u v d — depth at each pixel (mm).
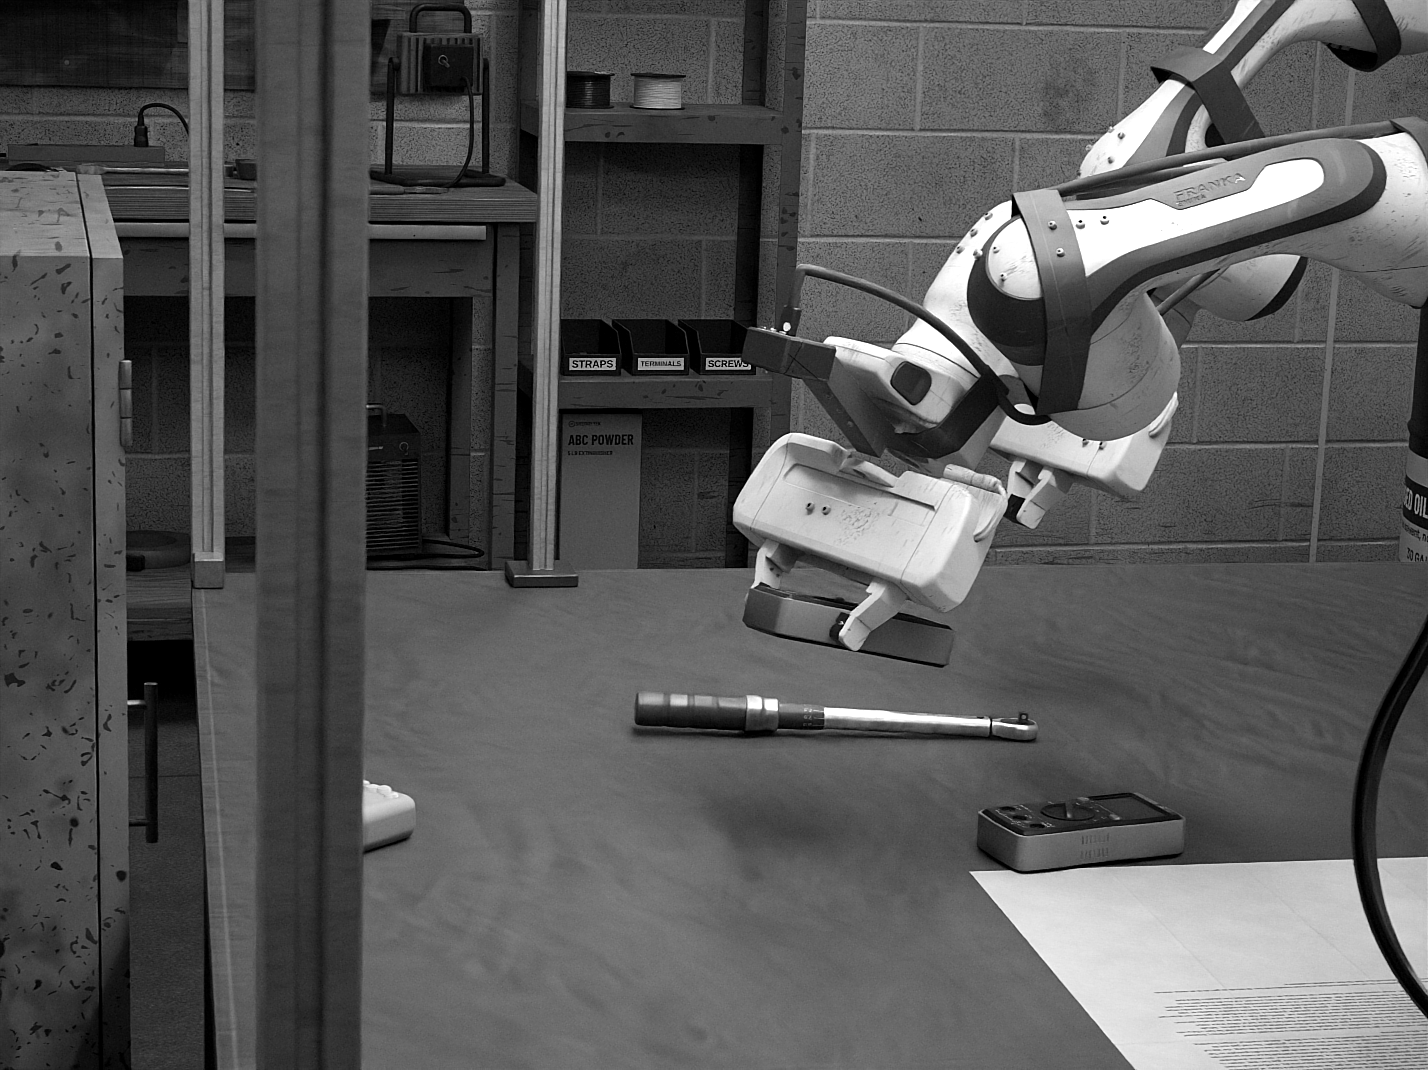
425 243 4602
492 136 5167
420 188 4602
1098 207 1731
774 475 1891
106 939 2017
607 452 5102
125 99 5001
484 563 5338
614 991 1602
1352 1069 1528
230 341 5136
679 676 2271
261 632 807
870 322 5413
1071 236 1716
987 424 1833
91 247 1968
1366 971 1674
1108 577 2673
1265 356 5620
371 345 5201
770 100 5274
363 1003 1572
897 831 1903
